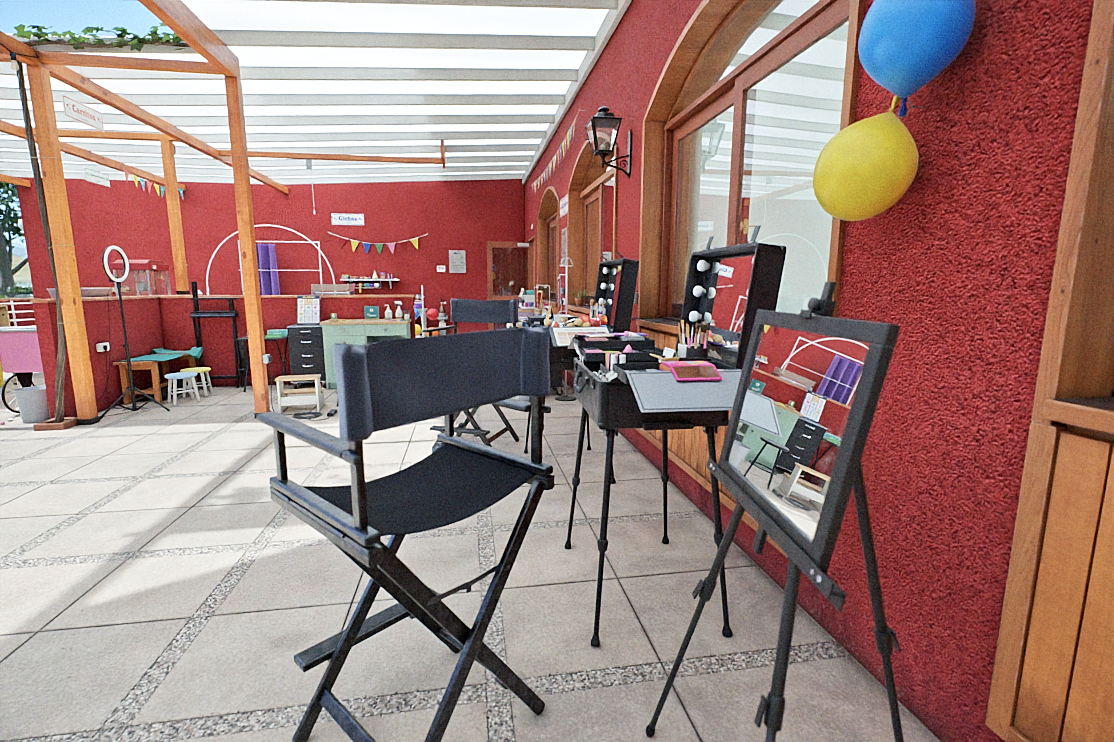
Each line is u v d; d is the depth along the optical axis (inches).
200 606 78.70
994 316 48.67
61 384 176.48
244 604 79.07
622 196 161.68
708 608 78.13
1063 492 42.88
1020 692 46.67
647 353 84.04
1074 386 43.23
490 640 71.17
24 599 80.37
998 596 48.96
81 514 110.17
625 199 158.76
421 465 60.47
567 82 223.78
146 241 381.96
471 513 48.80
